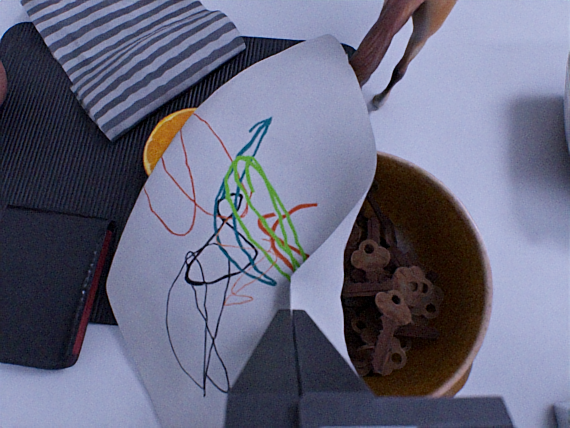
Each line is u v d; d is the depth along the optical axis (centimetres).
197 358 21.5
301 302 21.0
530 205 28.6
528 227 28.1
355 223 27.3
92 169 29.7
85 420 24.9
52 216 27.2
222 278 21.6
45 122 31.0
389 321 21.7
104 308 26.7
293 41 32.8
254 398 9.5
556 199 28.7
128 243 23.7
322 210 23.2
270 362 11.8
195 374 21.7
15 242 26.7
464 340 21.1
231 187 22.9
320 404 9.0
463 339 21.2
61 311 25.3
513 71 31.9
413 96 31.4
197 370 21.5
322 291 21.3
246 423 9.1
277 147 23.4
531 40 32.8
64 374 25.7
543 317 26.3
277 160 23.4
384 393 21.0
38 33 33.5
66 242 26.6
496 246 27.7
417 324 24.2
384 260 23.8
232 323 20.8
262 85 24.4
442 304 24.1
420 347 23.5
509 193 28.9
